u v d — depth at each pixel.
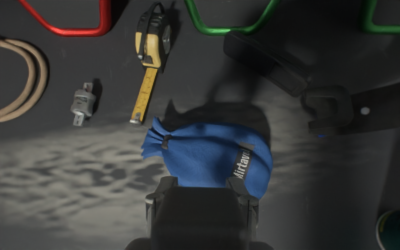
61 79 0.362
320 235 0.278
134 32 0.378
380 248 0.270
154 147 0.275
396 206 0.281
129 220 0.297
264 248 0.075
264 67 0.318
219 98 0.336
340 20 0.359
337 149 0.305
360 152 0.302
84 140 0.331
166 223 0.052
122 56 0.366
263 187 0.243
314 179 0.296
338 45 0.347
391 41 0.343
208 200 0.063
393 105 0.241
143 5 0.392
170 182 0.160
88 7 0.338
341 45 0.347
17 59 0.378
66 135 0.335
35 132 0.340
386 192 0.286
